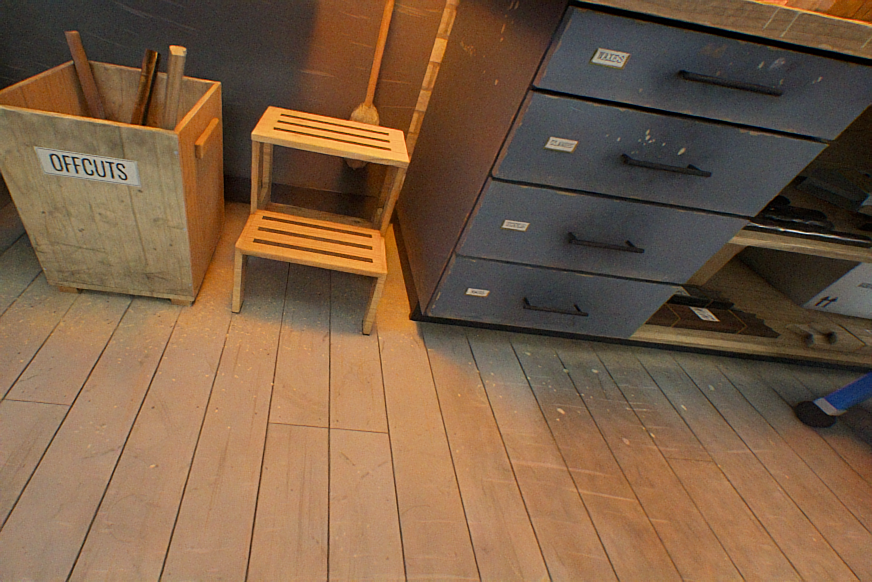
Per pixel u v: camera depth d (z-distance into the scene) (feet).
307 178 4.739
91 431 2.532
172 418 2.681
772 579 2.481
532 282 3.076
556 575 2.312
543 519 2.547
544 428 3.080
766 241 2.917
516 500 2.613
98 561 2.037
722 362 4.025
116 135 2.445
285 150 4.508
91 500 2.239
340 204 4.949
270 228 3.323
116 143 2.477
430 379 3.277
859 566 2.630
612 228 2.732
